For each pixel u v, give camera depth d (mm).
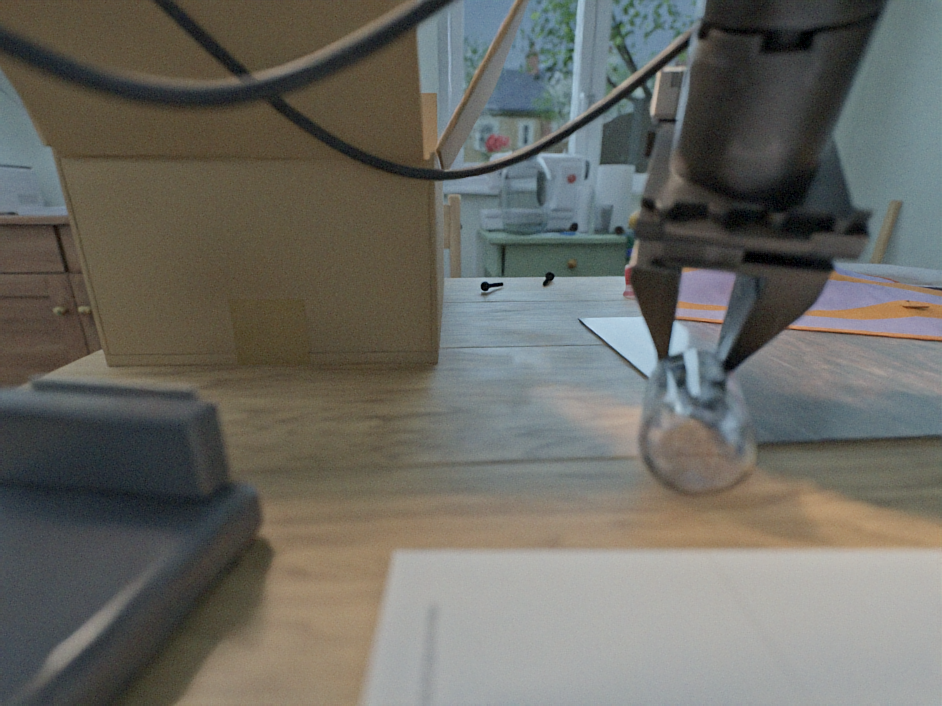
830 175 183
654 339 221
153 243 281
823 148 172
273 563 141
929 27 1644
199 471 130
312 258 288
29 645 91
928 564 140
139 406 131
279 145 261
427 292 297
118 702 102
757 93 157
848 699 102
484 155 1844
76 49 222
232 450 203
